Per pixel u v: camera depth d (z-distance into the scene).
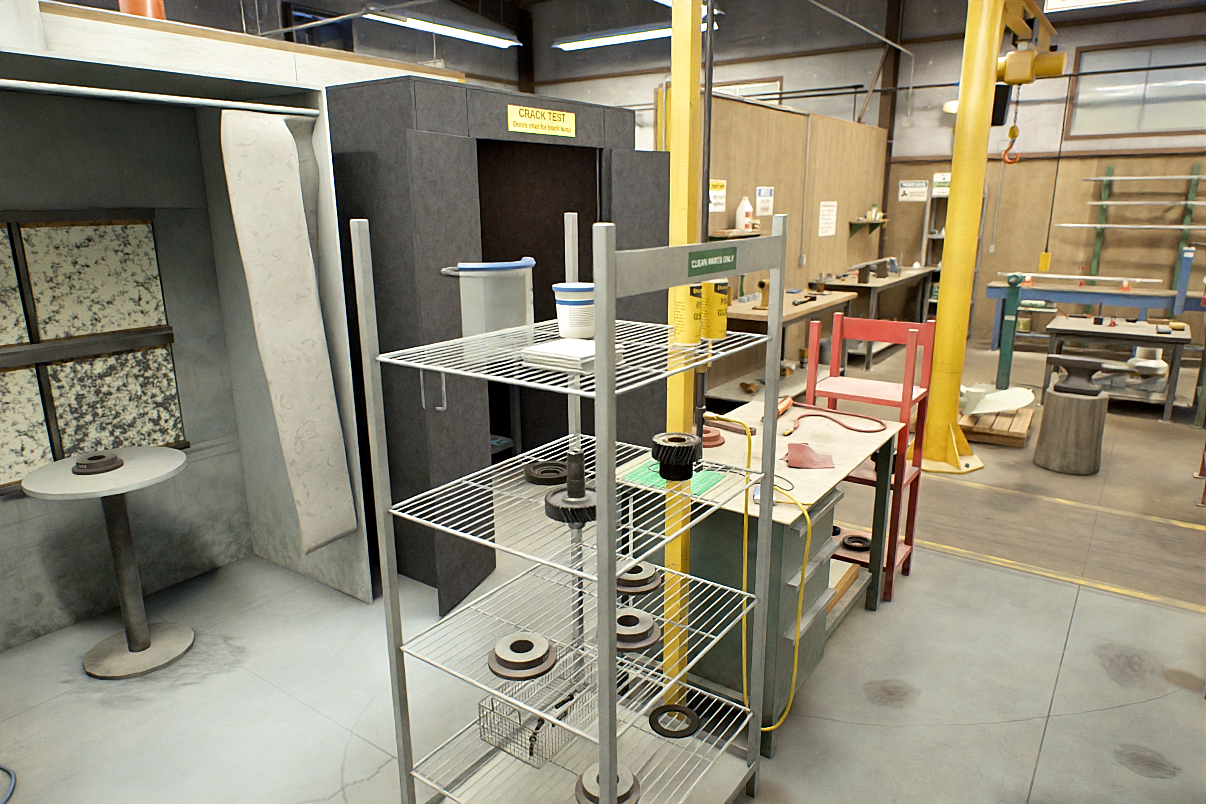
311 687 2.954
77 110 3.145
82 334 3.268
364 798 2.406
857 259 9.626
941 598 3.576
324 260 3.207
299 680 2.998
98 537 3.441
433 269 3.126
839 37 10.201
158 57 3.650
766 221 7.293
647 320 4.573
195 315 3.650
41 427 3.193
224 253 3.631
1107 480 5.035
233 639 3.280
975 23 4.667
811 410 3.502
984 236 9.706
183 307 3.599
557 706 2.338
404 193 3.244
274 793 2.428
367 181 3.361
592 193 4.641
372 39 10.669
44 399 3.184
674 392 2.339
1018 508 4.595
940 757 2.565
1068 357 5.169
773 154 7.209
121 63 2.418
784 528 2.357
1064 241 9.226
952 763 2.538
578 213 4.731
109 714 2.807
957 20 9.380
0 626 3.182
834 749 2.605
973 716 2.766
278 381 3.007
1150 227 8.530
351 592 3.623
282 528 3.860
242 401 3.822
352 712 2.809
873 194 9.775
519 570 3.871
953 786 2.439
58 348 3.179
